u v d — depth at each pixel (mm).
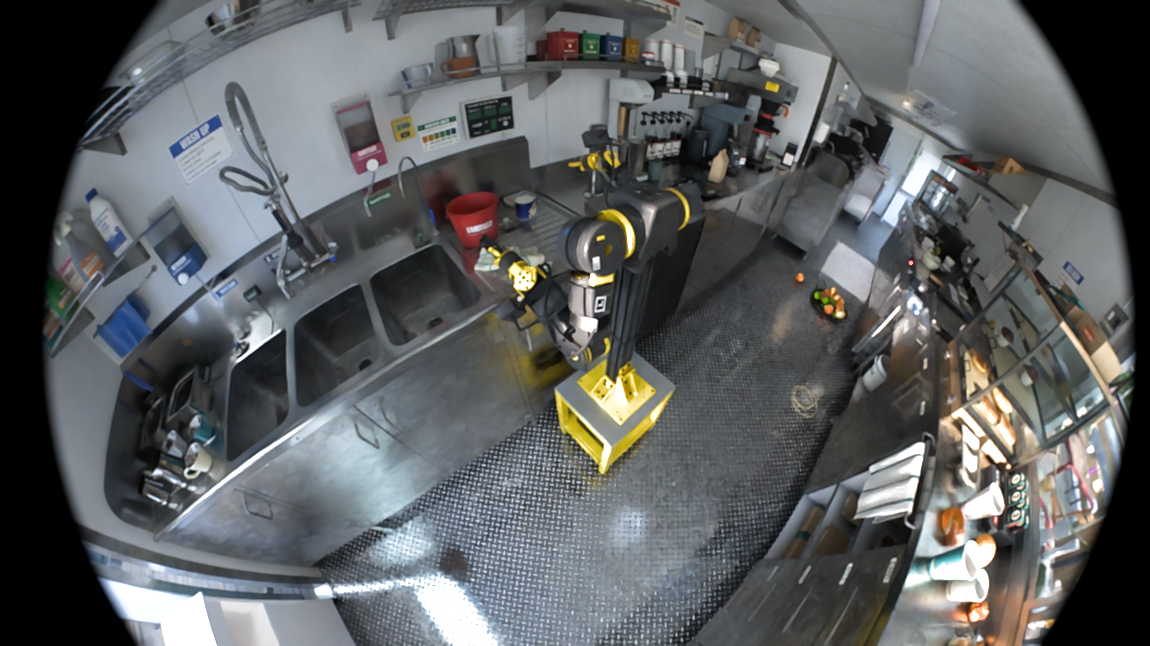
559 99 1059
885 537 562
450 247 973
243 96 299
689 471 1363
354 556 972
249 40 234
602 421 1046
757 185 1518
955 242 1226
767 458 1387
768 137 1609
